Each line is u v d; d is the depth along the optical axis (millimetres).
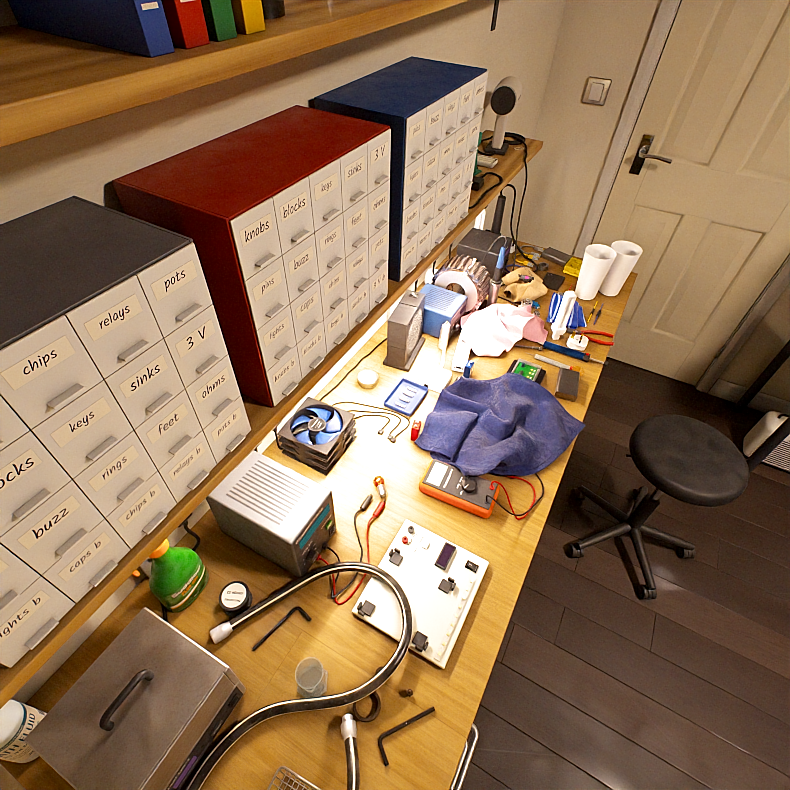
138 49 369
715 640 1624
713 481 1392
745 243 1966
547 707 1474
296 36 456
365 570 846
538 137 2081
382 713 723
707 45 1665
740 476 1407
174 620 805
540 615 1658
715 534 1893
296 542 764
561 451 1057
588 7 1742
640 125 1883
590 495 1902
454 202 1015
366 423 1113
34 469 395
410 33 957
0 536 393
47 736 584
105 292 391
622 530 1775
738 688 1530
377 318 863
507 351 1301
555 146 2071
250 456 864
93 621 786
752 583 1763
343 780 669
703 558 1823
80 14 376
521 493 994
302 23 479
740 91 1697
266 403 684
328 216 615
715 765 1395
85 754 573
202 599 829
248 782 665
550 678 1528
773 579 1777
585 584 1738
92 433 430
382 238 783
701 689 1523
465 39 1174
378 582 845
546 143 2080
